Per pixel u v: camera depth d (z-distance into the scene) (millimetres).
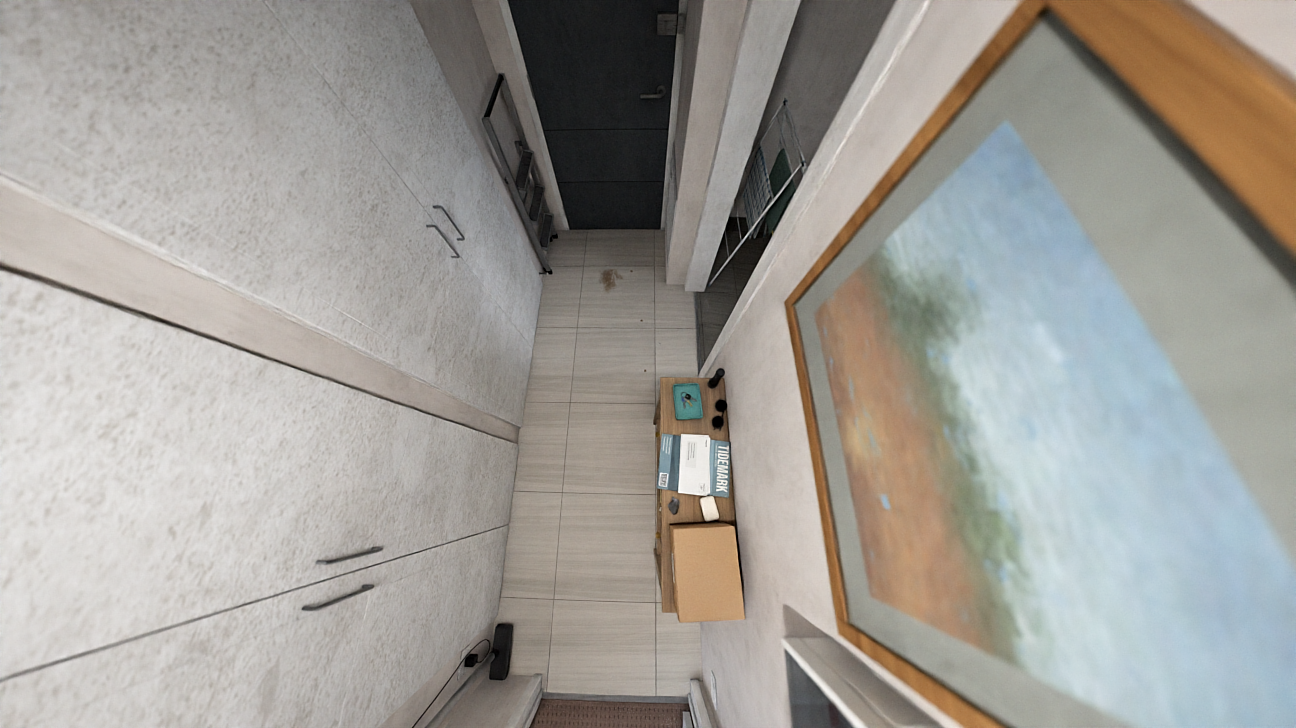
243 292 548
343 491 747
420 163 990
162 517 443
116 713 395
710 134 1298
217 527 508
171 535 452
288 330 636
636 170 2023
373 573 835
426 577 1052
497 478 1614
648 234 2515
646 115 1700
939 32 321
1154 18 167
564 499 1819
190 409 474
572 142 1850
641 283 2344
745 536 952
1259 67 139
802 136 1788
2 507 319
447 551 1178
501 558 1657
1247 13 148
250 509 555
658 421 1794
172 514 454
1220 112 148
